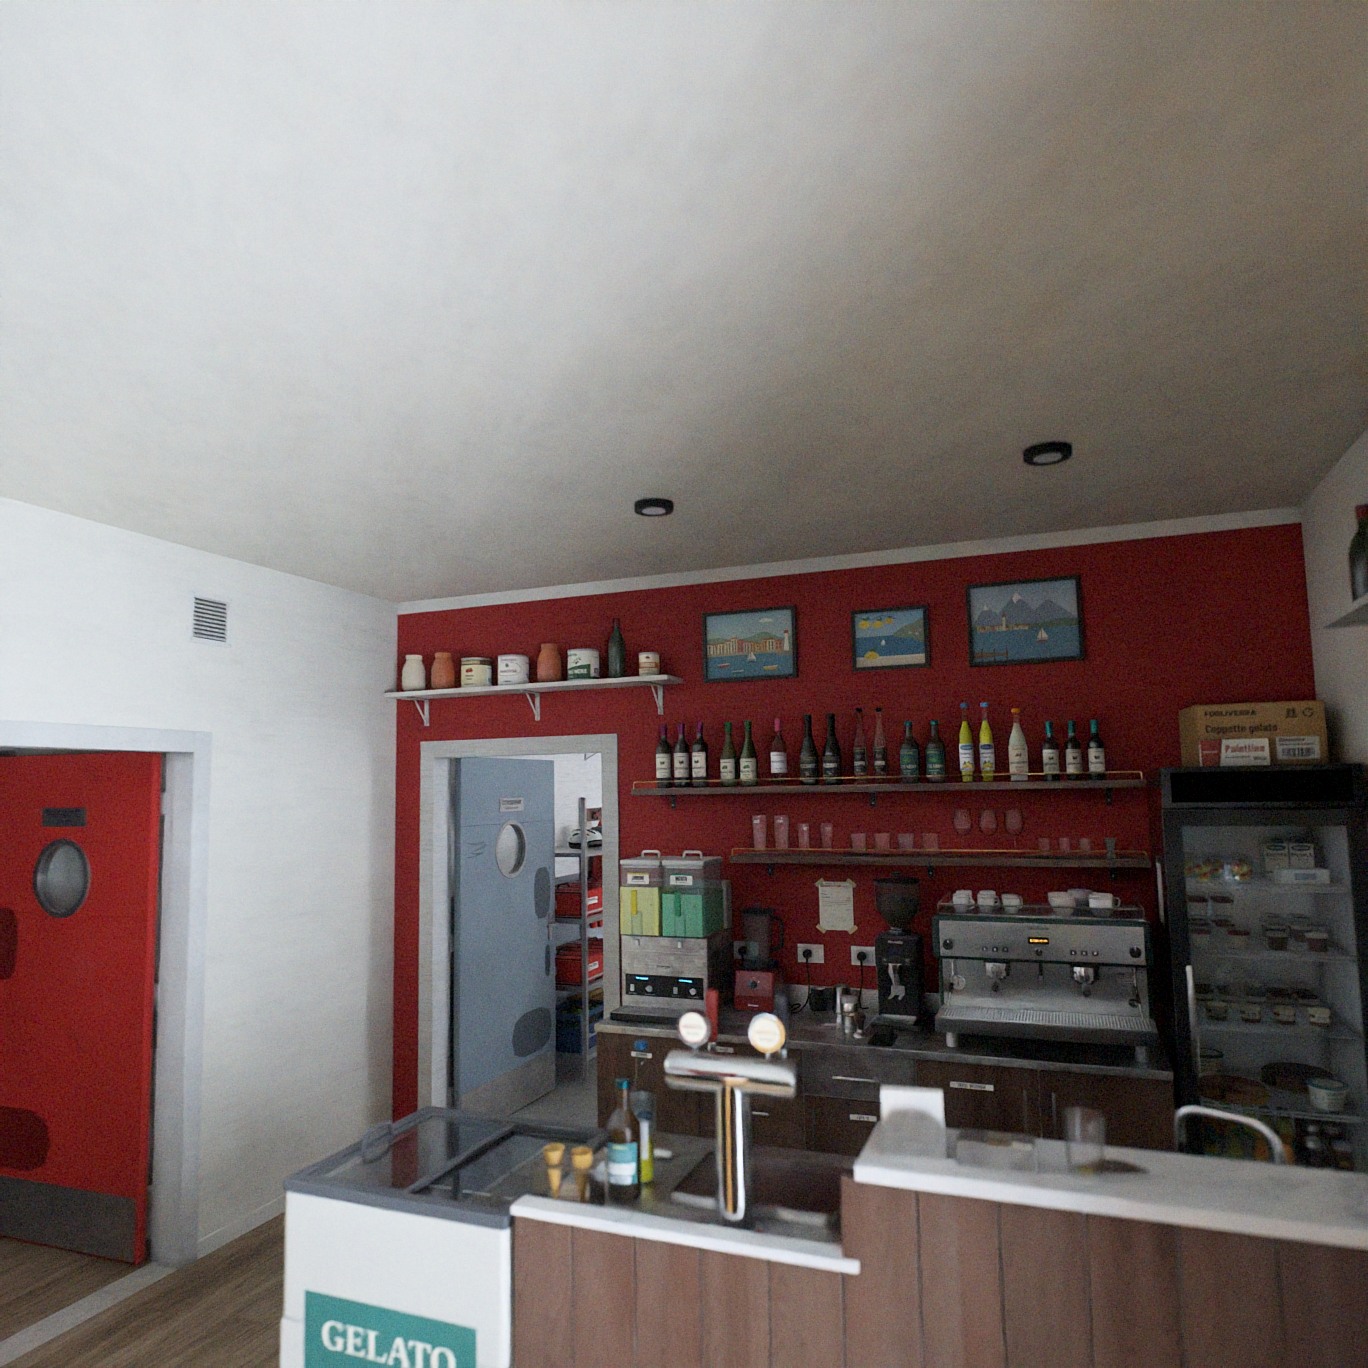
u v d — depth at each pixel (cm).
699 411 264.2
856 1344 183.7
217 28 128.9
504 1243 214.2
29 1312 343.7
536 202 168.8
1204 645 373.9
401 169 159.1
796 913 425.5
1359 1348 154.4
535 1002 574.4
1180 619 377.9
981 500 352.1
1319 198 171.2
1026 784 373.1
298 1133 435.8
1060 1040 329.4
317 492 328.9
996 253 187.6
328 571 445.9
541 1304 209.0
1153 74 140.4
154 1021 408.9
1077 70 139.4
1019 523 384.3
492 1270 214.2
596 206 170.3
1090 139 154.6
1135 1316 166.6
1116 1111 318.6
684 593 459.0
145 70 136.1
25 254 181.6
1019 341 225.4
